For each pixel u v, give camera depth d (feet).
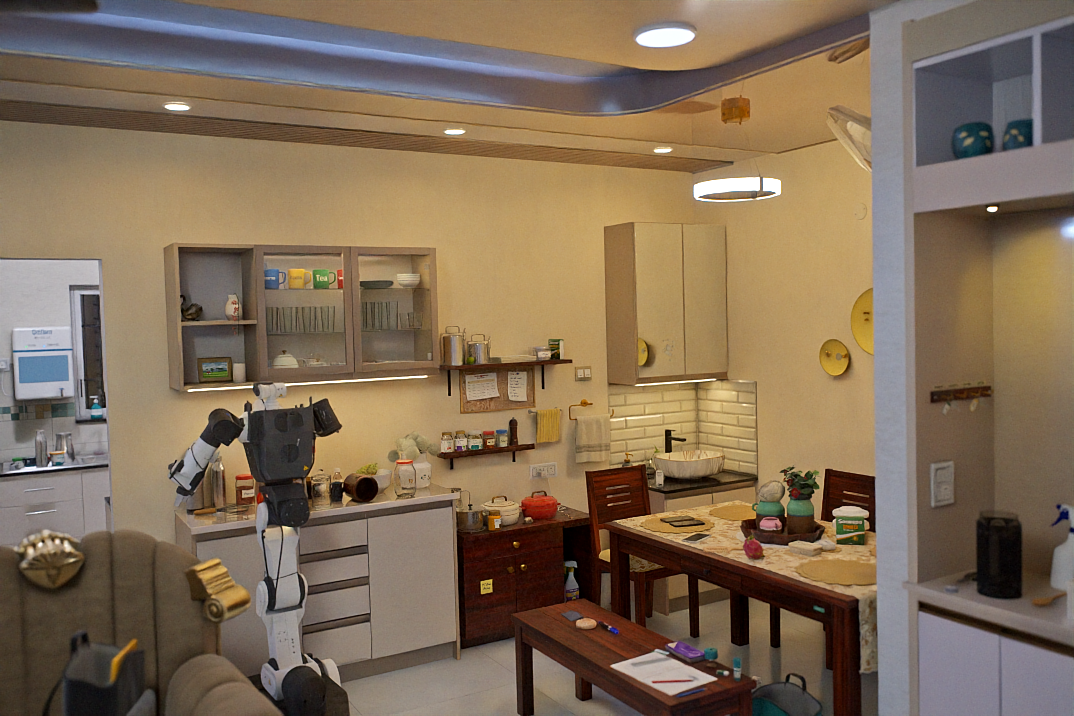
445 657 15.542
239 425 12.189
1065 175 8.354
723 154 17.676
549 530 16.649
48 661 9.410
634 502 17.149
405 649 14.975
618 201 18.780
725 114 13.661
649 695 10.345
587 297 18.439
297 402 15.484
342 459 15.905
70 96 11.997
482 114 13.602
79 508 19.853
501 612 16.175
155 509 14.374
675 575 17.440
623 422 18.926
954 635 9.554
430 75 12.623
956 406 9.957
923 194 9.649
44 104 12.352
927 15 9.575
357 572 14.530
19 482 19.264
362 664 14.789
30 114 12.860
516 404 17.615
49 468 19.662
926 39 9.527
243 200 14.963
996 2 8.846
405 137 15.167
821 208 16.699
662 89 13.441
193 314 14.171
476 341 17.185
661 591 17.551
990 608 9.107
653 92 13.600
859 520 12.743
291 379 14.460
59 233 13.616
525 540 16.396
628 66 12.181
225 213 14.823
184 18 10.769
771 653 15.396
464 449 16.817
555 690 14.105
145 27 10.766
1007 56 9.287
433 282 15.605
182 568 9.880
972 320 10.321
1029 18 8.571
